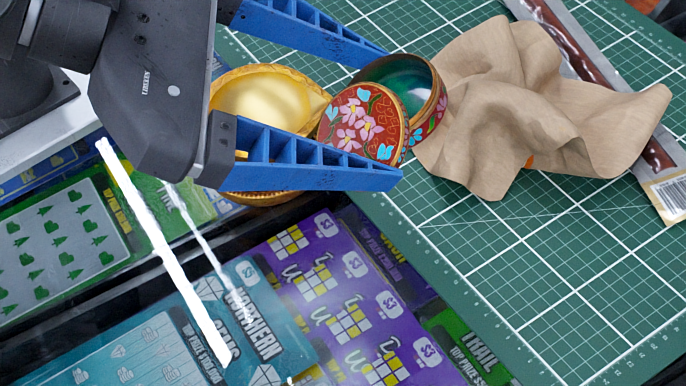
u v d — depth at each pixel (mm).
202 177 412
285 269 639
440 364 579
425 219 609
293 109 628
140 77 405
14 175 655
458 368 583
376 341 595
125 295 624
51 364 611
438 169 599
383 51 511
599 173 588
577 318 554
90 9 404
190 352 601
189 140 399
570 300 562
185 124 402
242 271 634
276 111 632
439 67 664
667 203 596
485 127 591
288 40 498
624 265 576
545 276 574
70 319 610
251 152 438
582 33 704
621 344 541
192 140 400
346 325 604
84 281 647
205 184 417
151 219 673
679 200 596
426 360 582
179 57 423
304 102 623
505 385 572
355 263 632
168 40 426
